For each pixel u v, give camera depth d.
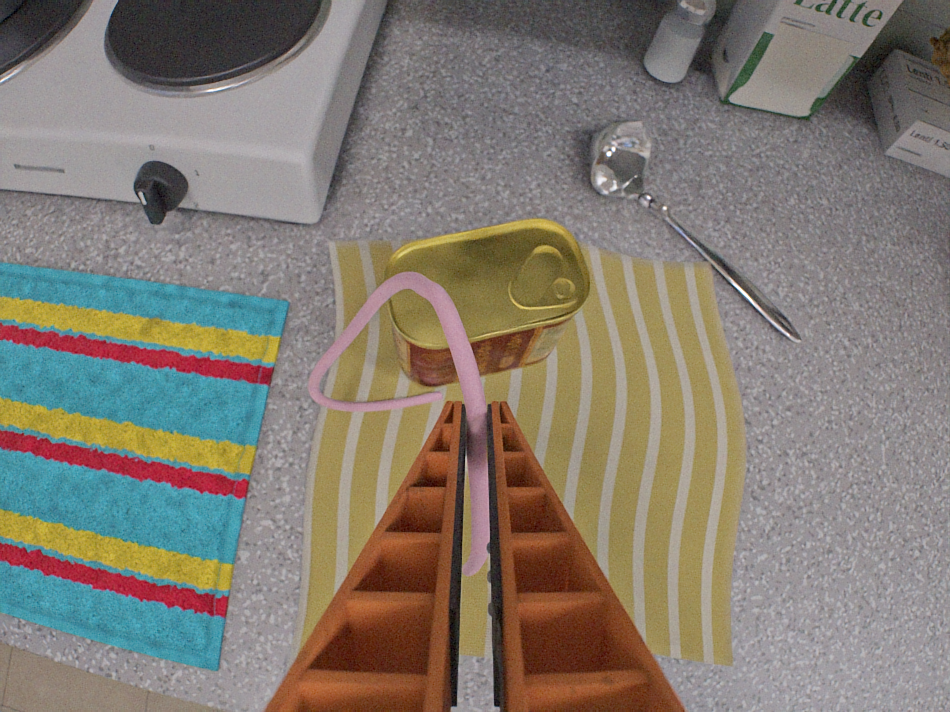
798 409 0.392
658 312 0.403
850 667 0.338
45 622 0.304
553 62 0.468
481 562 0.186
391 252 0.400
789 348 0.406
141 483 0.337
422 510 0.114
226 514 0.337
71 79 0.347
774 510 0.369
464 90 0.450
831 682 0.335
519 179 0.428
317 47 0.367
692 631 0.340
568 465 0.367
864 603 0.353
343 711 0.068
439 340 0.299
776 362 0.401
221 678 0.311
